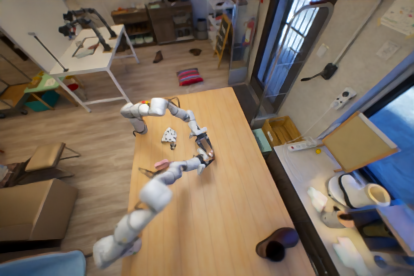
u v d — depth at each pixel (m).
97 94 2.887
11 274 1.007
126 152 2.113
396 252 0.852
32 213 1.343
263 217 0.949
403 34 0.797
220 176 1.114
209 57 3.460
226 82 2.903
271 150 1.651
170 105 0.950
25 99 2.680
